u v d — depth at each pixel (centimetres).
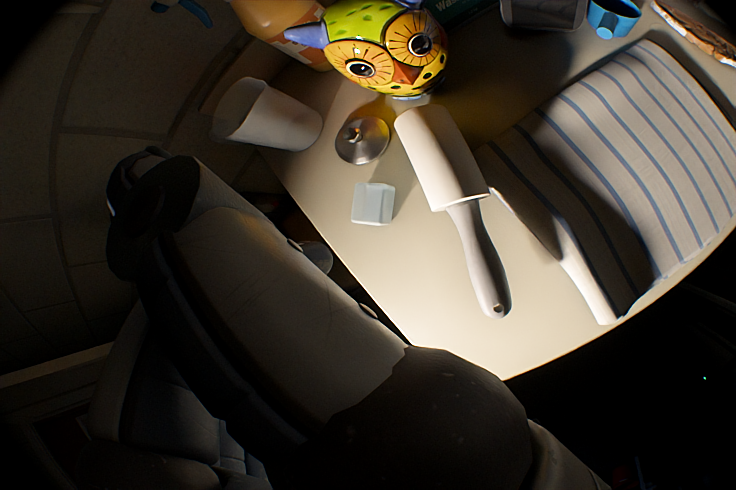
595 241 17.0
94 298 41.9
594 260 16.8
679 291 43.9
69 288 31.4
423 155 18.5
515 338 22.4
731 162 7.6
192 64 19.6
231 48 21.0
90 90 11.2
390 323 132.3
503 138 18.9
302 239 62.9
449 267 24.2
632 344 78.8
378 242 26.9
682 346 32.7
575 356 93.1
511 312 22.2
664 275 14.2
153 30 10.7
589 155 16.2
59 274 26.6
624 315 15.9
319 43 12.7
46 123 8.6
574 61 14.2
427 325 26.2
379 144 24.2
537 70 16.4
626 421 77.2
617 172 15.3
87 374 40.1
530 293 21.2
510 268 21.7
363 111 24.9
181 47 15.9
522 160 18.6
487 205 21.7
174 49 15.5
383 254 26.9
